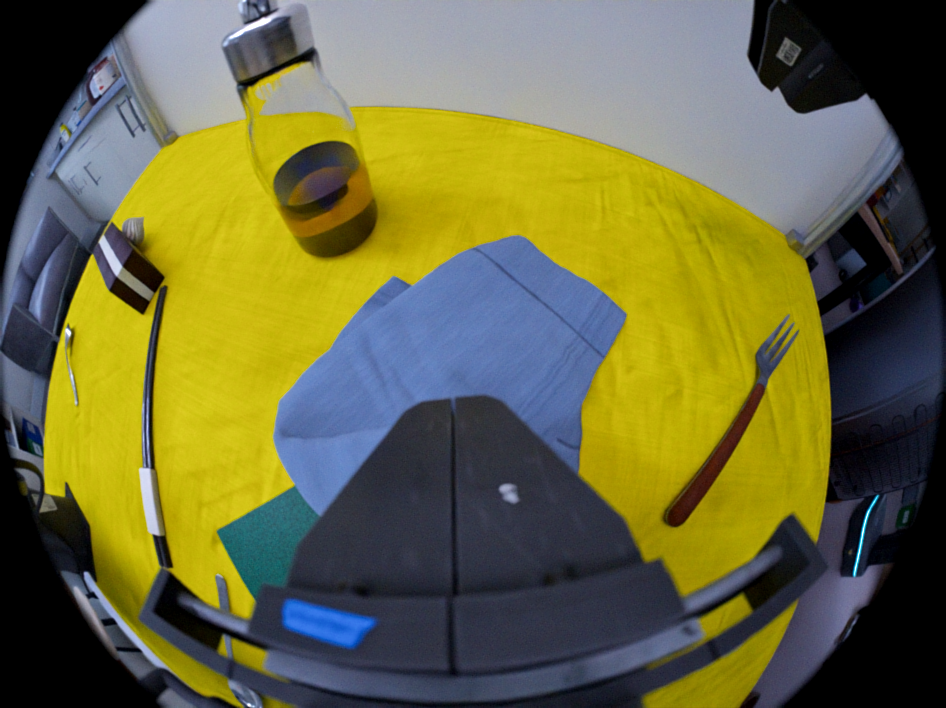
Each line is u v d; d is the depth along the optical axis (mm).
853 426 429
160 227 219
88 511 114
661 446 171
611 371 186
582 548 52
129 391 164
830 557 614
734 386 185
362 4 152
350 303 194
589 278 206
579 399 171
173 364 175
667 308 202
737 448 170
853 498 440
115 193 718
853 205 133
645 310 200
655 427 175
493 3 149
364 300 195
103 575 90
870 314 451
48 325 518
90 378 161
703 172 240
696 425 176
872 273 366
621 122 230
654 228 226
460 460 80
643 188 241
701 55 131
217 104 245
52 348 810
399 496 70
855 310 1065
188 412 165
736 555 144
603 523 57
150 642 78
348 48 199
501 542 56
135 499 135
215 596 123
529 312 182
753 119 157
